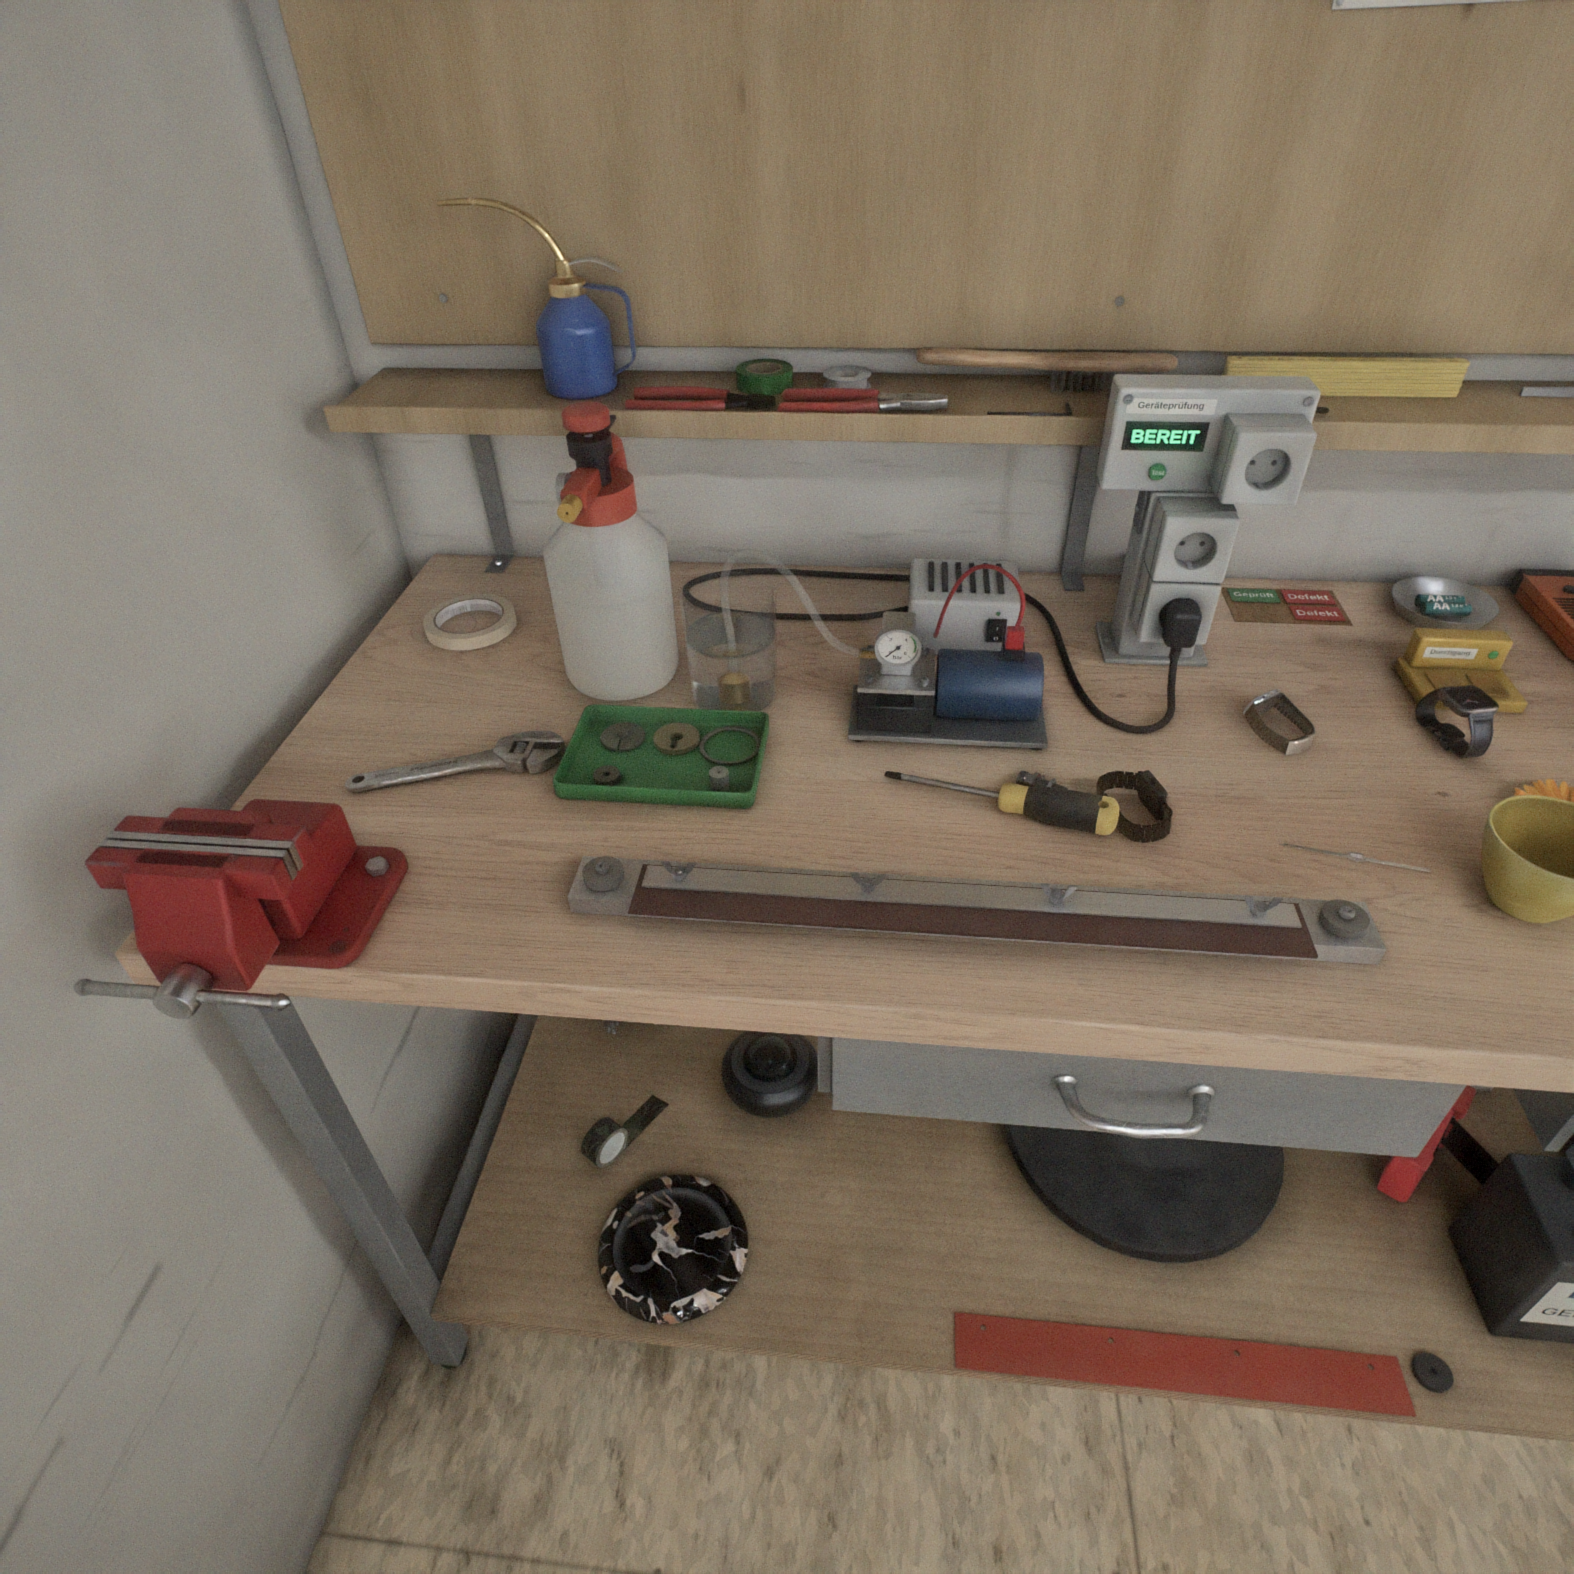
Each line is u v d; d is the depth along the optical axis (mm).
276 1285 1155
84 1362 874
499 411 1067
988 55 942
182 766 957
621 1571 1242
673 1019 803
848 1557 1248
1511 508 1172
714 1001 783
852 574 1274
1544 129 933
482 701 1092
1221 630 1166
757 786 963
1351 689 1071
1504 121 932
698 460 1240
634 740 1018
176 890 720
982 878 870
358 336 1189
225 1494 1081
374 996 826
